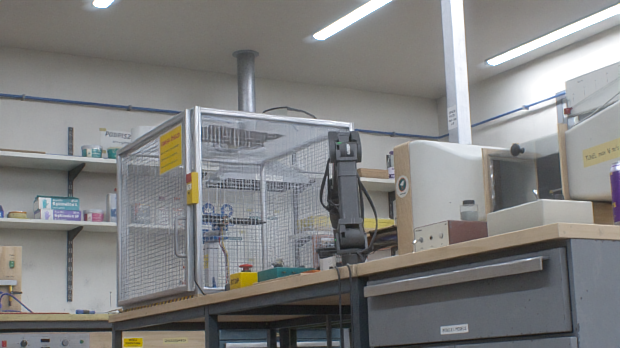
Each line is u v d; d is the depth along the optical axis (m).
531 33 5.858
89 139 5.899
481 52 6.172
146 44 5.801
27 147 5.715
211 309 3.108
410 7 5.371
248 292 2.874
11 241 5.585
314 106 6.682
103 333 4.985
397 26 5.657
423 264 2.213
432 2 5.311
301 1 5.228
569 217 1.974
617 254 1.909
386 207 6.825
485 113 6.720
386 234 3.763
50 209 5.507
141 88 6.110
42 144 5.759
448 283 2.093
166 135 3.551
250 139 3.845
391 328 2.301
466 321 2.075
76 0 5.102
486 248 2.013
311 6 5.304
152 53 5.963
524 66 6.420
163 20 5.428
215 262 3.935
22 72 5.773
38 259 5.640
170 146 3.514
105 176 5.908
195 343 5.208
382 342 2.328
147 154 4.019
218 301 3.040
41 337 4.835
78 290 5.720
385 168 6.874
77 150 5.853
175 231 3.321
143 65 6.141
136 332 5.067
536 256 1.911
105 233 5.851
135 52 5.934
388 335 2.309
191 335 5.205
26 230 5.635
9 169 5.646
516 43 6.027
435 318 2.164
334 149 2.895
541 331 1.888
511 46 6.079
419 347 2.232
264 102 6.505
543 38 5.892
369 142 6.846
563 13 5.548
